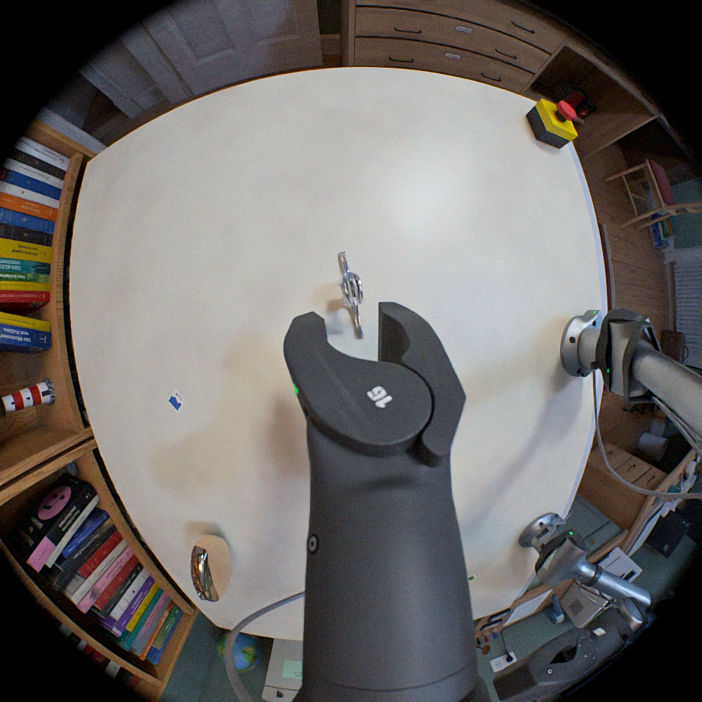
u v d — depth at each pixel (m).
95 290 0.267
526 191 0.261
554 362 0.303
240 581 0.368
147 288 0.273
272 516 0.332
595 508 0.901
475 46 0.400
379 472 0.080
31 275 0.201
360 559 0.057
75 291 0.264
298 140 0.247
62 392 0.295
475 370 0.301
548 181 0.256
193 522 0.338
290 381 0.298
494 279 0.283
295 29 0.514
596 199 0.981
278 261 0.275
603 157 0.903
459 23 0.299
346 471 0.082
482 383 0.304
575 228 0.269
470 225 0.271
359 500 0.072
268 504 0.328
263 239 0.270
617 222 1.003
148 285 0.272
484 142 0.248
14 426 0.219
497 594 0.410
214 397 0.300
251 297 0.281
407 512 0.067
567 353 0.288
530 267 0.280
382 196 0.264
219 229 0.265
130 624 0.218
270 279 0.278
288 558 0.351
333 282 0.281
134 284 0.270
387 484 0.075
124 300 0.273
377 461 0.084
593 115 0.620
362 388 0.097
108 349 0.284
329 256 0.276
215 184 0.253
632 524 0.606
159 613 0.331
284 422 0.306
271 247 0.272
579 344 0.273
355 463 0.084
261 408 0.303
